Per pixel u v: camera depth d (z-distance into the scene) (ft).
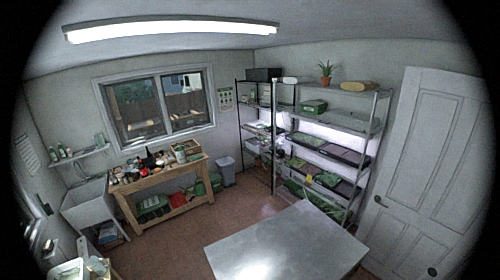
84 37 1.858
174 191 9.630
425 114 3.090
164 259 6.346
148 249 6.724
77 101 5.604
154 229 7.724
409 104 3.306
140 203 7.958
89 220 5.588
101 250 6.437
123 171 6.650
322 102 6.747
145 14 2.119
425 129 3.171
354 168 6.008
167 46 5.397
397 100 4.761
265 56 8.911
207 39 5.085
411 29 2.938
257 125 10.069
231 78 9.338
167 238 7.285
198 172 9.579
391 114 5.047
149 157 6.954
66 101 5.340
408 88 3.220
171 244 7.008
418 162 3.466
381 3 1.899
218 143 10.299
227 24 3.012
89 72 5.540
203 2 2.061
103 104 6.237
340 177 7.139
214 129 9.763
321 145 7.051
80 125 5.941
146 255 6.456
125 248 6.674
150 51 5.856
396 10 2.044
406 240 4.059
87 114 5.992
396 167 3.943
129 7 1.738
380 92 4.627
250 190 10.163
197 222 8.139
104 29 1.962
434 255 3.417
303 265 3.465
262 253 3.804
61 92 5.122
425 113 3.085
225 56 8.687
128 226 7.818
